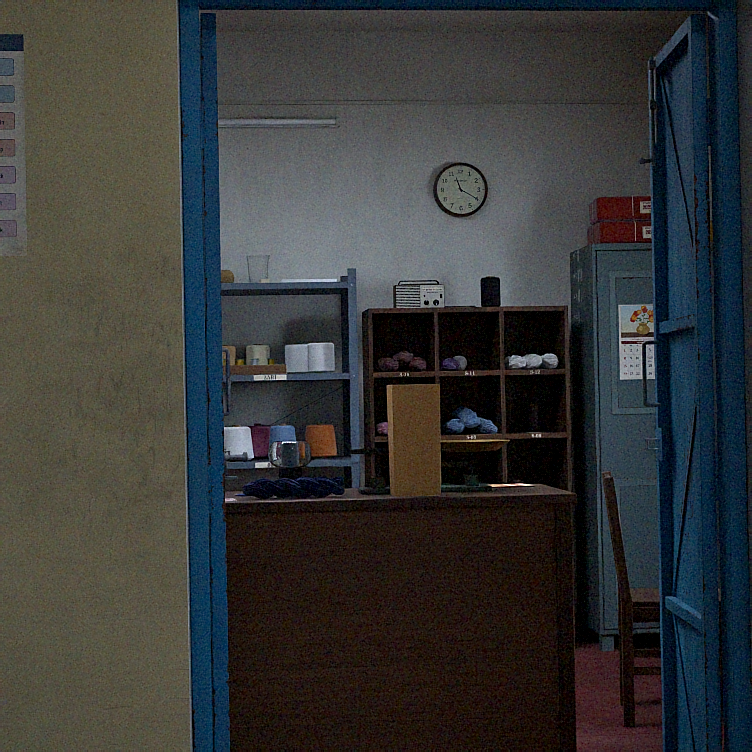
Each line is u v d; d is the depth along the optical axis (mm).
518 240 8072
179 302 3113
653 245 3959
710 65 3441
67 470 3090
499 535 4998
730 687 3385
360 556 4957
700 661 3631
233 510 4894
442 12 7648
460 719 4979
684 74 3678
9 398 3081
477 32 8066
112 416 3099
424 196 8031
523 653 5000
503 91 8075
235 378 7466
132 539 3099
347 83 8003
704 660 3448
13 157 3086
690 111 3480
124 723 3094
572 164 8102
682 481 3798
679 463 3830
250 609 4924
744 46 3341
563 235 8094
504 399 7679
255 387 7942
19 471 3081
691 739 3726
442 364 7787
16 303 3085
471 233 8051
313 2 3344
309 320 7971
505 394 8035
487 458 8022
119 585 3096
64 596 3086
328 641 4945
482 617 4989
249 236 7949
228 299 7935
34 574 3082
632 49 8138
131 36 3111
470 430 8016
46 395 3088
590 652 7579
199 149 3275
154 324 3108
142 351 3106
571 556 5003
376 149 8012
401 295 7759
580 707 6262
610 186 8119
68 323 3093
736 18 3382
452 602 4981
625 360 7608
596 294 7600
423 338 8001
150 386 3106
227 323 7934
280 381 7919
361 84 8009
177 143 3117
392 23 7853
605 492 6286
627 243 7621
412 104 8032
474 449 5156
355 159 8002
